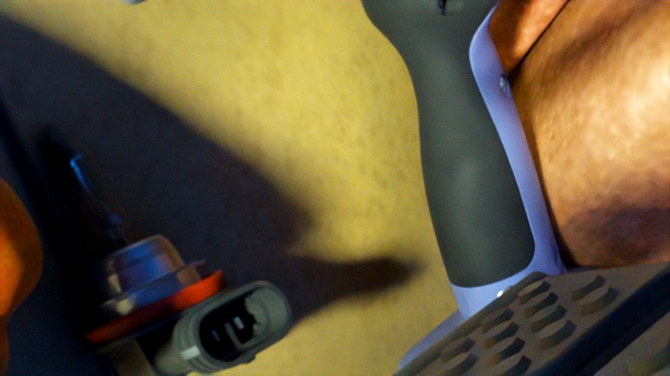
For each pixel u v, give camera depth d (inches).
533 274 3.03
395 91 11.99
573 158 9.45
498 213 8.84
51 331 7.65
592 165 9.29
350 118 11.11
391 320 11.85
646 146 8.90
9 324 7.36
